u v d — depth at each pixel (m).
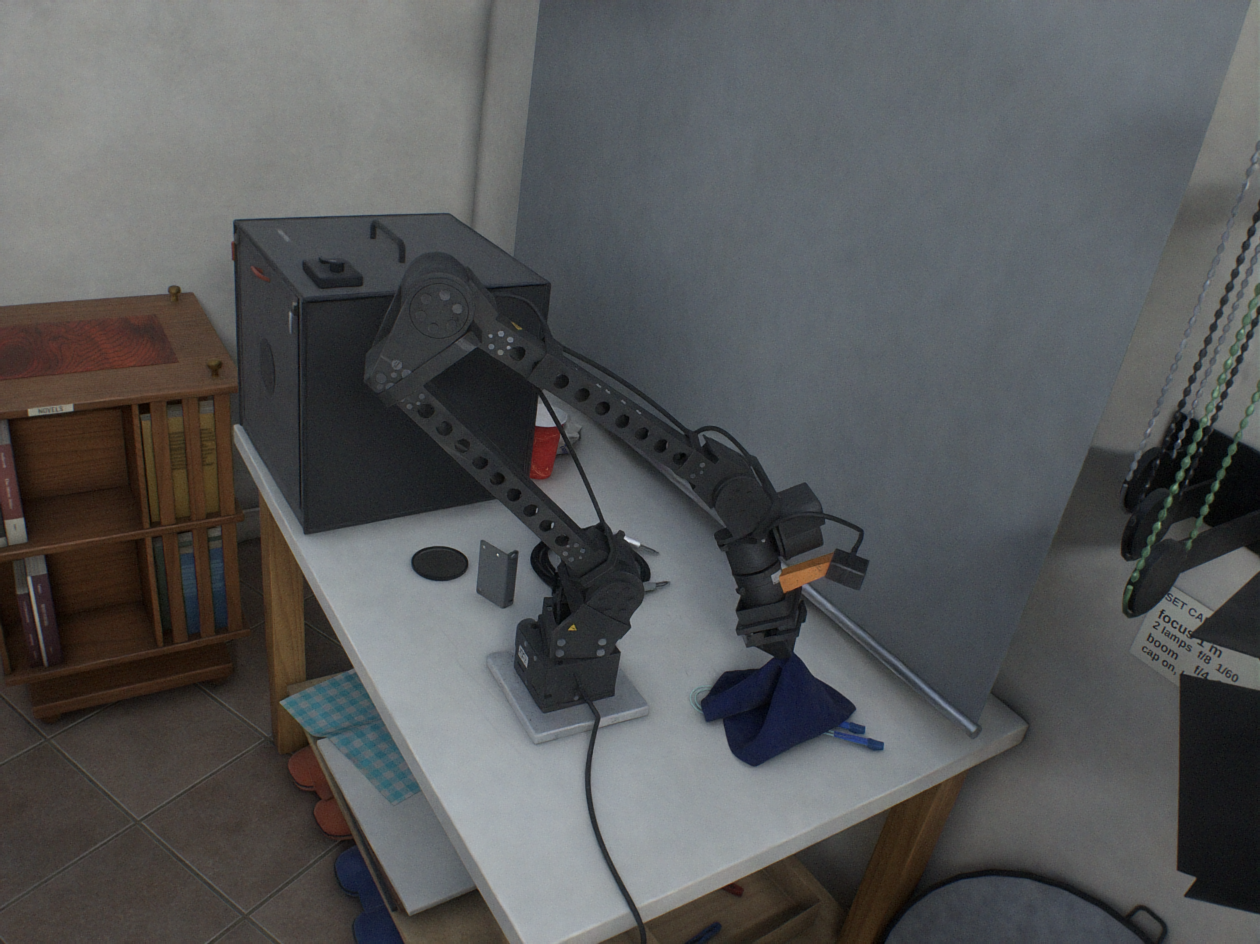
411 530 1.478
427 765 1.078
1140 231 0.930
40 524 1.748
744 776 1.138
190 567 1.902
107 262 2.072
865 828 1.605
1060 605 1.237
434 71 2.268
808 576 1.150
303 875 1.715
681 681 1.270
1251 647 0.644
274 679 1.864
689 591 1.451
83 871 1.634
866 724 1.249
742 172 1.403
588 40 1.680
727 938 1.531
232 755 1.930
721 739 1.187
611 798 1.078
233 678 2.120
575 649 1.143
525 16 2.135
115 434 1.843
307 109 2.153
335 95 2.172
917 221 1.157
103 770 1.836
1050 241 1.014
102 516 1.802
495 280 1.426
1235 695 0.643
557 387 1.026
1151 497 0.898
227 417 1.779
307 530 1.417
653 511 1.637
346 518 1.449
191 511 1.826
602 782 1.097
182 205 2.104
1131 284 0.946
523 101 2.197
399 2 2.148
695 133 1.477
